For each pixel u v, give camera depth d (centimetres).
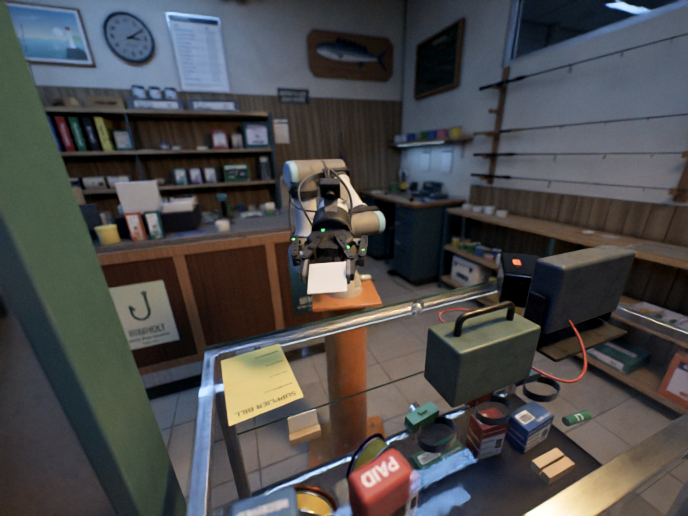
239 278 159.2
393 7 313.1
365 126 343.5
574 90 180.6
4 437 24.9
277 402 41.6
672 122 143.6
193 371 166.4
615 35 158.5
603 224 177.4
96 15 233.1
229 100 262.3
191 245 144.2
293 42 289.3
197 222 167.6
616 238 162.9
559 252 204.6
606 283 49.8
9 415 24.5
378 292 284.5
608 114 166.7
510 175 230.9
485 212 238.0
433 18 281.6
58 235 23.2
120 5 236.3
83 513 30.0
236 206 318.7
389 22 316.5
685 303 149.3
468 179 272.2
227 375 47.1
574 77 179.5
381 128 351.6
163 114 250.6
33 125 22.4
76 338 23.3
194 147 286.6
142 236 140.6
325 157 337.7
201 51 263.7
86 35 234.0
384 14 312.0
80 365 23.2
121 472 26.9
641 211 159.8
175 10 249.5
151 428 34.9
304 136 321.6
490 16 225.5
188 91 270.7
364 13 304.5
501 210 230.8
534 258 68.8
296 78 300.5
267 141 285.6
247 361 50.2
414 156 344.6
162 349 156.0
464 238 284.3
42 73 232.3
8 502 26.8
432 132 289.2
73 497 29.0
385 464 25.8
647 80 149.5
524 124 213.7
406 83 337.0
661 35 142.5
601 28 165.4
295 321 181.3
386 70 329.9
